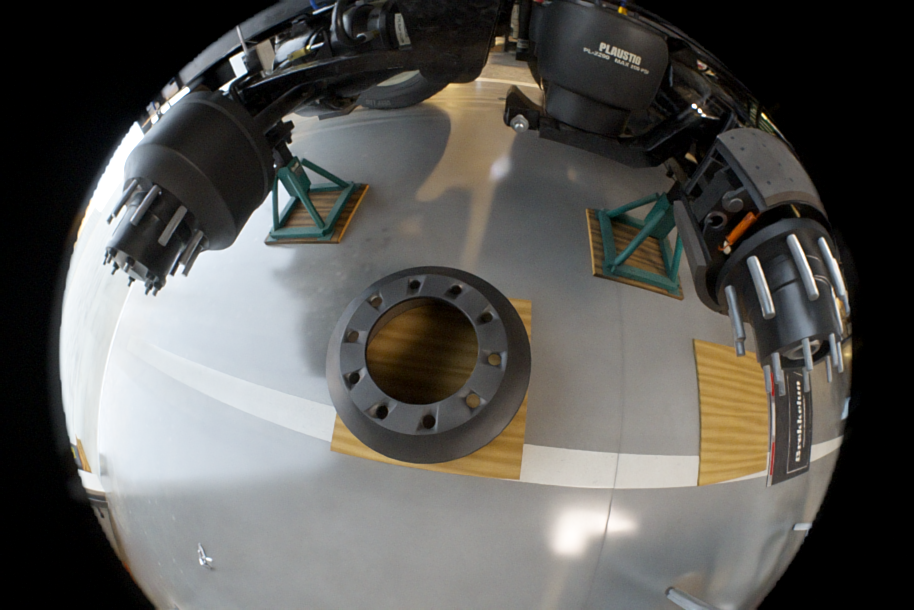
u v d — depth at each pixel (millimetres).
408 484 645
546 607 513
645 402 684
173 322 841
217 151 290
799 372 649
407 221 911
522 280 817
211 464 652
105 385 755
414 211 926
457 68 323
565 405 695
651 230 645
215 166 302
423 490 639
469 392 476
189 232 383
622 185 982
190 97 175
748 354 697
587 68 262
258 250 919
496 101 1275
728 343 728
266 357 766
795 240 137
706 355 706
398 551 586
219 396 727
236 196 394
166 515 563
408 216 919
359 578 557
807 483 437
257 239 942
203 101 204
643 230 661
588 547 567
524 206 922
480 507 621
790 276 171
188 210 318
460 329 759
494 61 1724
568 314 777
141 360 791
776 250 185
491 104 1255
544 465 648
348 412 504
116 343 846
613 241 805
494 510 617
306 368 750
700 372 689
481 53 285
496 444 660
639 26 120
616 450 648
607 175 1003
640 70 217
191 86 316
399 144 1100
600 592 512
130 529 477
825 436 479
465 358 732
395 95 1134
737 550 462
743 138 156
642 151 403
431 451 479
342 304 812
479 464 646
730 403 647
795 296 168
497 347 500
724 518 528
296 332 788
